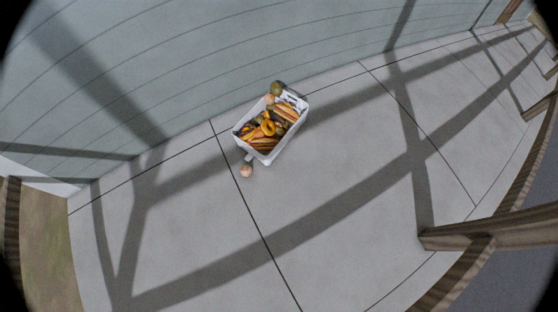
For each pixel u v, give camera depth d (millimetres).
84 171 940
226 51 876
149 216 972
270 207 1001
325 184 1047
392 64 1458
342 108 1255
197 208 997
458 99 1321
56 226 916
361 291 819
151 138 1080
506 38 1985
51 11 332
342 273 859
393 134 1174
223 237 937
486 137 1171
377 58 1483
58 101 564
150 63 716
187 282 839
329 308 792
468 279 426
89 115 714
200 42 766
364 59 1471
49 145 665
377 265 867
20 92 418
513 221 407
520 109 1319
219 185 1050
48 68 450
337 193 1026
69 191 971
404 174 1062
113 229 932
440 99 1312
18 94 416
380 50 1474
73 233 903
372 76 1387
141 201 1007
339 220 968
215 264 881
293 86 1335
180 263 877
